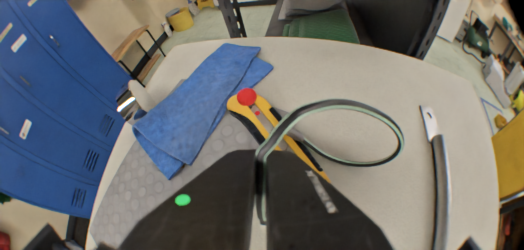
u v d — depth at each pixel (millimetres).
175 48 359
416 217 122
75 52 679
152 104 257
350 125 190
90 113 908
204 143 219
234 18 336
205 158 209
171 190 199
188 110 240
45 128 571
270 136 83
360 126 187
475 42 738
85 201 877
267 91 238
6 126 277
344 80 221
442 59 978
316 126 200
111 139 1121
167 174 195
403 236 119
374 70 219
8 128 294
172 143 214
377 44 513
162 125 225
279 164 77
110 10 1099
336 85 220
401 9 289
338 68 233
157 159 206
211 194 57
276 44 284
